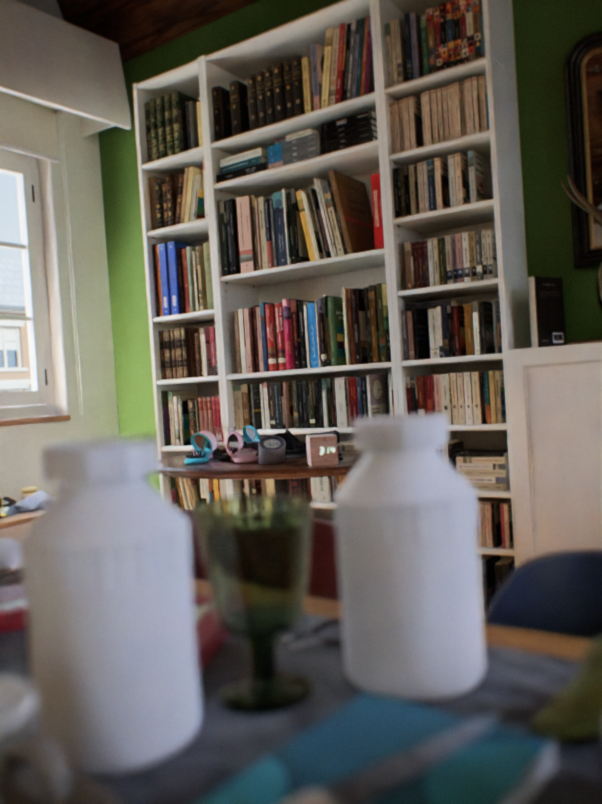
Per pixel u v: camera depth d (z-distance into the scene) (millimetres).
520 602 737
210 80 2979
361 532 502
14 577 936
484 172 2468
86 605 417
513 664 551
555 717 426
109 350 3721
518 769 376
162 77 3093
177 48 3395
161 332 3212
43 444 3363
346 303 2684
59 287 3476
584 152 2383
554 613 733
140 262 3602
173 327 3308
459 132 2396
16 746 301
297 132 2745
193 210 3069
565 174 2464
